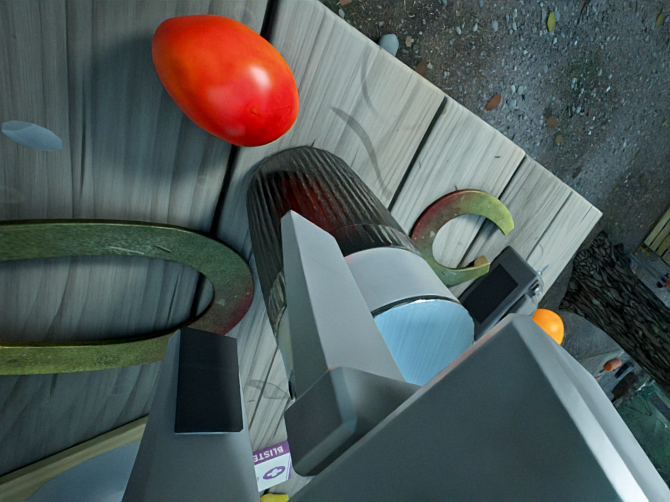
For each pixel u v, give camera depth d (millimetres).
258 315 290
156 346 239
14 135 158
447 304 159
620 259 2546
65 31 148
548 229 515
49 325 206
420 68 971
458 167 333
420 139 287
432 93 265
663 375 2308
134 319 229
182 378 85
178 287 233
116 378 247
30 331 204
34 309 198
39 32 146
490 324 445
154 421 79
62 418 245
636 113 1823
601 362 5883
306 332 63
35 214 175
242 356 305
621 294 2471
